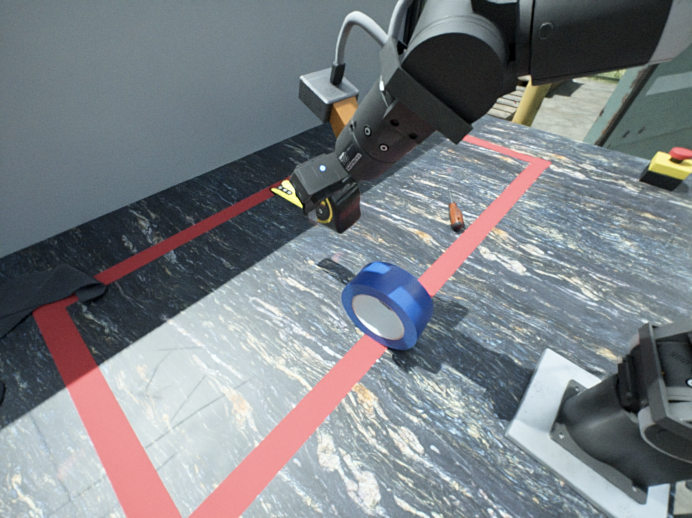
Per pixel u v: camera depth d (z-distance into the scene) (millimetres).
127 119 574
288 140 878
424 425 353
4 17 412
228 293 486
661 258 551
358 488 311
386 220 621
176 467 322
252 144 808
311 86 267
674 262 544
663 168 694
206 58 622
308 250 557
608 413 285
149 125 606
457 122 176
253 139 803
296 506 300
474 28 140
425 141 882
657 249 567
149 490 308
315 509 299
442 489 311
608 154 835
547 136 914
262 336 432
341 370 398
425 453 333
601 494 299
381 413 362
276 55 732
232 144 764
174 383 384
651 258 550
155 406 365
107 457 328
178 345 421
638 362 273
